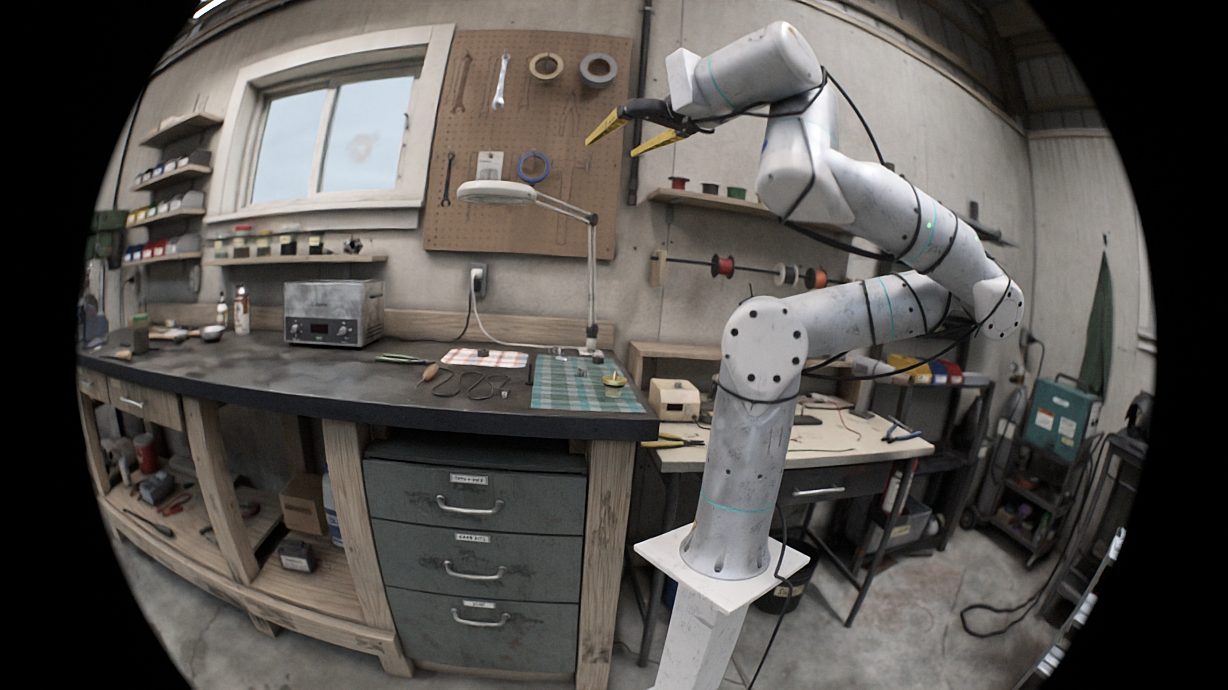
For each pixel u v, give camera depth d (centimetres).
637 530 172.6
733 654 125.4
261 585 88.7
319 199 142.2
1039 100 149.8
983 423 159.8
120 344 79.1
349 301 114.5
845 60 147.3
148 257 102.2
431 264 143.5
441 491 88.9
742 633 136.2
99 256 83.7
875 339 63.0
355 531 87.9
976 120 160.9
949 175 163.9
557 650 101.5
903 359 156.0
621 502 94.6
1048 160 152.6
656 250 153.1
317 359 103.7
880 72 150.0
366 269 140.2
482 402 87.1
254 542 106.3
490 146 138.7
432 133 133.2
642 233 151.3
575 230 145.7
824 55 145.9
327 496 118.1
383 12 119.5
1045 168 157.6
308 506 121.8
